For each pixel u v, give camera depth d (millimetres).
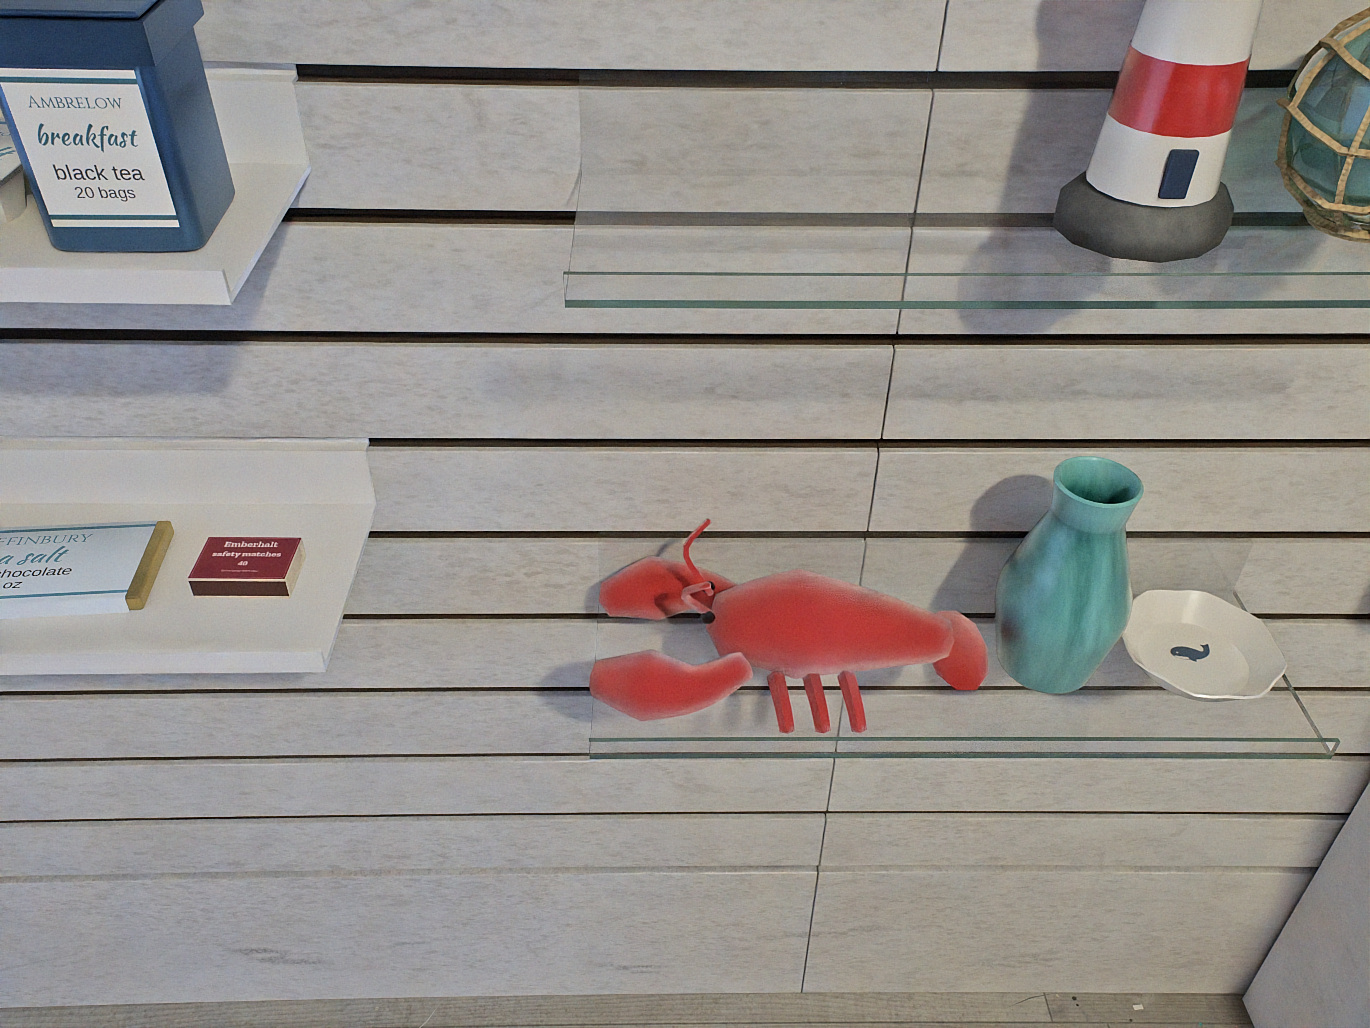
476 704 877
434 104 596
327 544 720
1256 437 736
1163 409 722
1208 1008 1140
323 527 733
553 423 720
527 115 601
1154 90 505
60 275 491
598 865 1007
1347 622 842
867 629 703
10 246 530
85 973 1092
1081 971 1125
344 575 698
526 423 719
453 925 1059
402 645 837
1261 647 748
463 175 620
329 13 569
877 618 705
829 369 699
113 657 630
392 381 699
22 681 852
